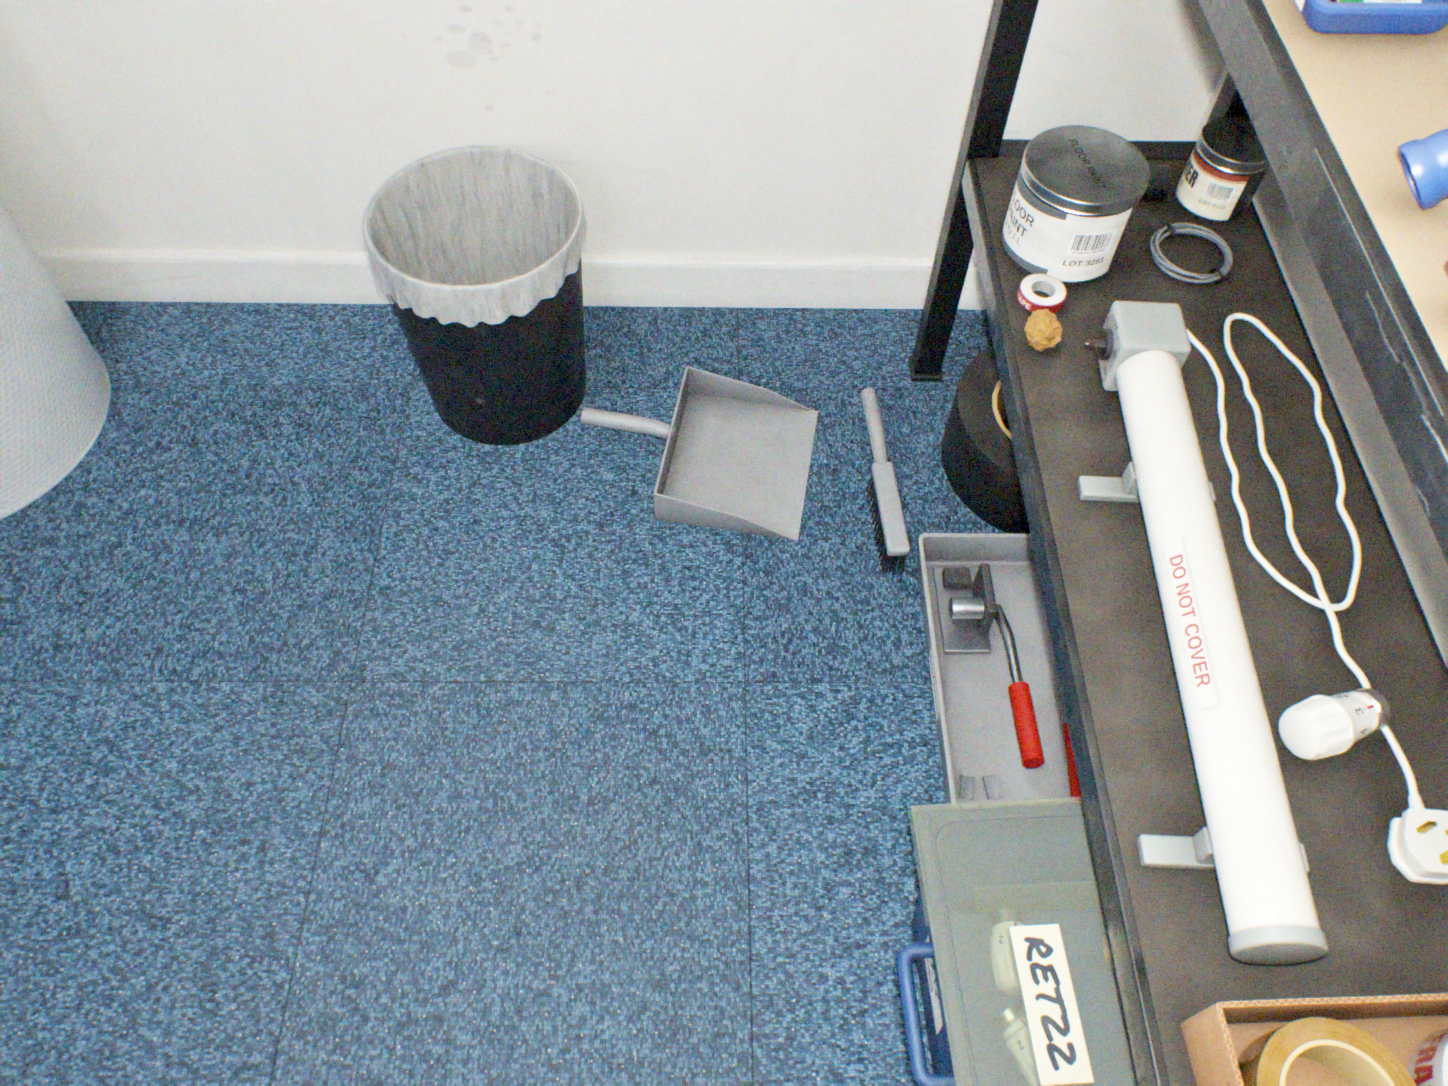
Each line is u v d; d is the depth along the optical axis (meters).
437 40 1.433
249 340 1.742
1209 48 1.451
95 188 1.621
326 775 1.344
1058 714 1.404
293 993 1.205
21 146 1.561
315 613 1.469
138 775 1.339
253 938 1.236
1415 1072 0.785
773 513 1.570
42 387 1.495
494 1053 1.175
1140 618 1.014
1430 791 0.926
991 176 1.362
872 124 1.540
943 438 1.638
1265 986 0.836
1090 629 1.006
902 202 1.651
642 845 1.303
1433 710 0.967
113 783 1.333
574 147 1.568
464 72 1.471
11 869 1.274
